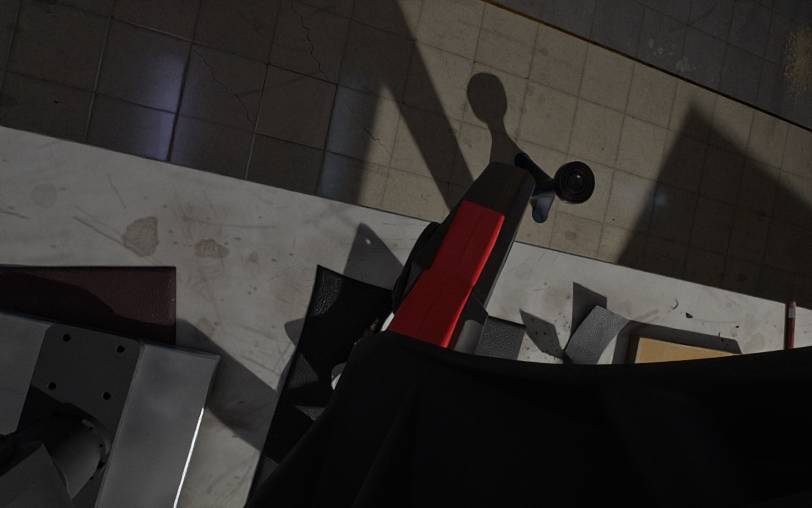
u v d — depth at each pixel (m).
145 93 1.091
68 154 0.346
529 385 0.061
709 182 1.590
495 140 1.353
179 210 0.370
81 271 0.351
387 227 0.419
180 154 1.120
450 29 1.296
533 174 1.287
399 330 0.123
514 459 0.060
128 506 0.353
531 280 0.463
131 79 1.081
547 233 1.418
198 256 0.375
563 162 1.421
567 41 1.403
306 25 1.186
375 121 1.250
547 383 0.057
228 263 0.382
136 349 0.340
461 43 1.307
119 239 0.358
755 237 1.665
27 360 0.329
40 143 0.340
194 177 0.371
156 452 0.357
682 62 1.530
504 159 1.364
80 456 0.302
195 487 0.384
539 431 0.062
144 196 0.362
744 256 1.654
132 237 0.361
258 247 0.388
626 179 1.490
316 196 0.400
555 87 1.399
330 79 1.211
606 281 0.489
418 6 1.266
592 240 1.466
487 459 0.063
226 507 0.392
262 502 0.066
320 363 0.407
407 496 0.064
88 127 1.061
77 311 0.352
